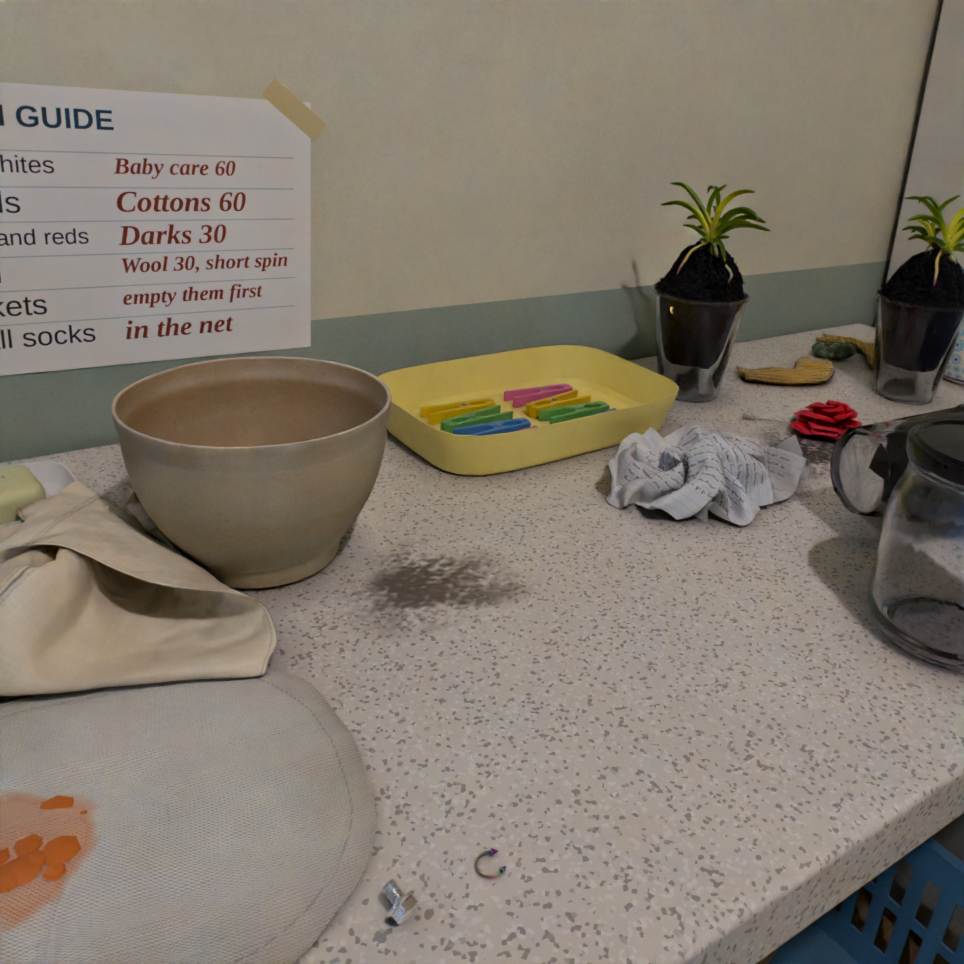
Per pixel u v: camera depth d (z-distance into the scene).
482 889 0.344
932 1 1.128
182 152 0.683
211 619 0.488
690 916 0.338
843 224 1.171
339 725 0.420
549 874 0.352
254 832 0.360
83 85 0.633
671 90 0.935
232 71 0.686
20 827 0.352
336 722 0.422
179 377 0.574
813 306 1.191
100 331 0.691
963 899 1.157
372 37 0.738
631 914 0.337
